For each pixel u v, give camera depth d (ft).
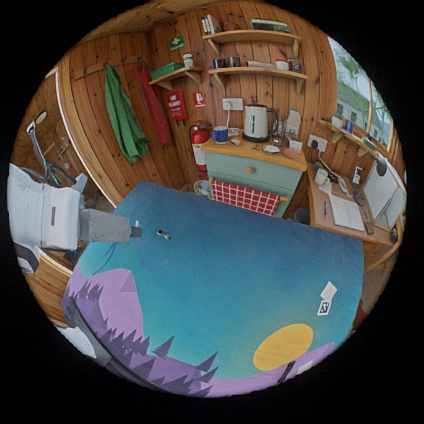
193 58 1.801
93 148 1.860
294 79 1.340
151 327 0.704
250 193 2.398
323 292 0.638
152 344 0.532
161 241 1.464
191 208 1.774
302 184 2.770
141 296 0.970
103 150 2.116
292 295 0.783
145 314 0.815
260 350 0.420
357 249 0.716
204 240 1.415
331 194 1.675
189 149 4.198
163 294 1.001
